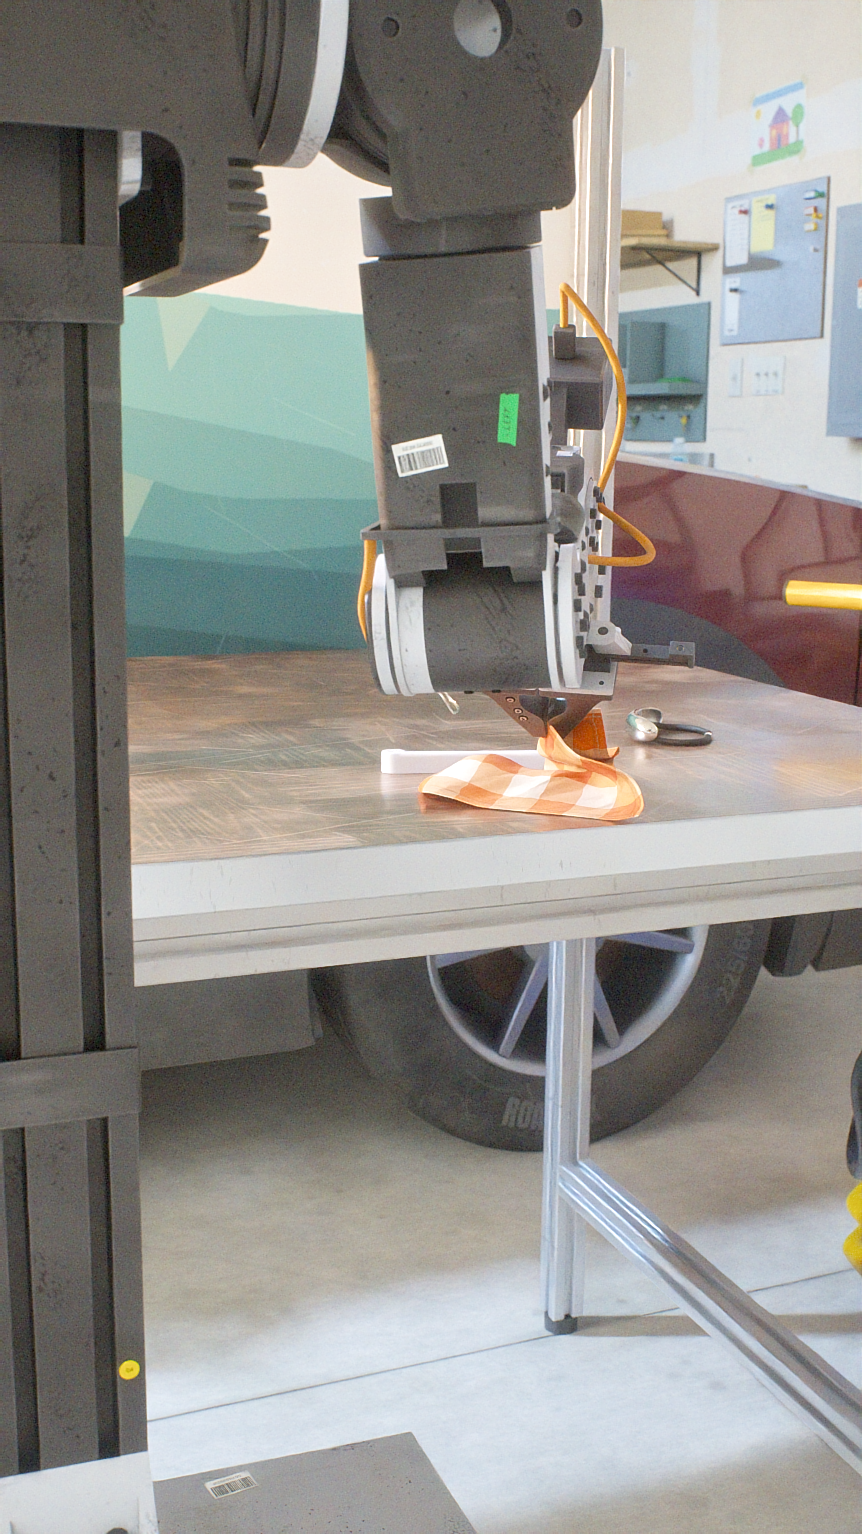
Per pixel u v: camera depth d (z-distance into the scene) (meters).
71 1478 0.637
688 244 5.268
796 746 1.241
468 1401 1.835
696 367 5.464
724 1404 1.833
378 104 0.575
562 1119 1.919
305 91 0.567
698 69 5.355
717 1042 2.557
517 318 0.614
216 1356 1.920
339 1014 2.377
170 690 1.476
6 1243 0.613
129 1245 0.630
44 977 0.600
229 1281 2.093
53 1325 0.626
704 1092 2.721
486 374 0.621
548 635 0.655
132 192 0.559
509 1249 2.185
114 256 0.562
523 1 0.579
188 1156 2.456
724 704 1.434
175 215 0.646
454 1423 1.793
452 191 0.589
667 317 5.606
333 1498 0.896
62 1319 0.626
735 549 2.409
